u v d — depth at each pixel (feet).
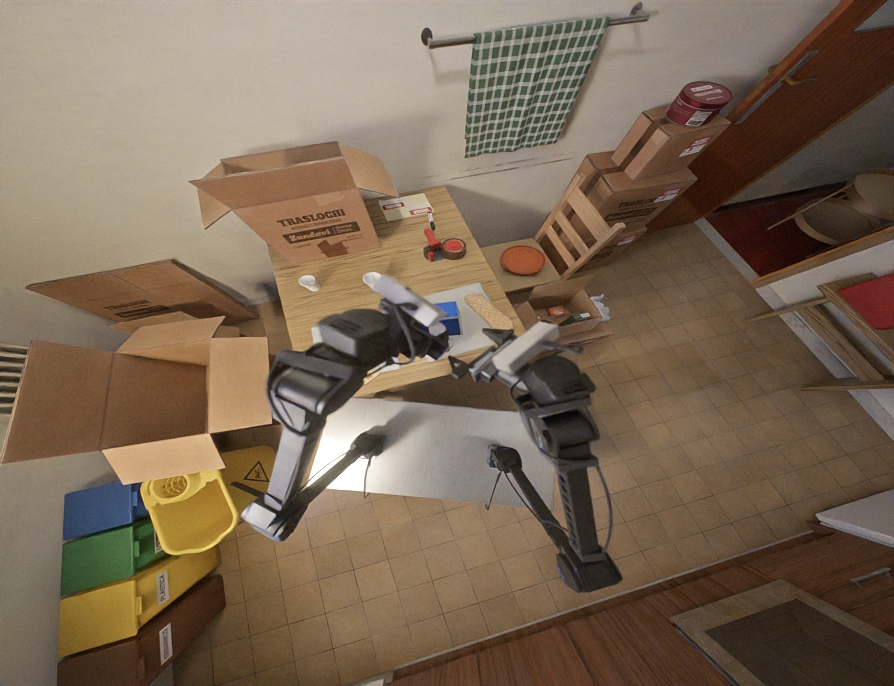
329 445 3.139
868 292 4.065
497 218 4.922
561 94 2.852
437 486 3.006
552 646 3.482
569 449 0.980
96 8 1.745
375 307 3.105
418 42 2.285
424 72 2.501
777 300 5.750
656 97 3.316
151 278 4.083
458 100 2.807
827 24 2.715
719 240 6.497
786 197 6.920
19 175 2.529
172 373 3.278
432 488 2.999
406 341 1.138
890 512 4.105
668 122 3.147
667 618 3.480
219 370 2.687
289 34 2.061
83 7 1.729
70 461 3.709
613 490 4.671
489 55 2.365
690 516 4.550
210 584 3.999
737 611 3.263
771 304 5.869
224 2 1.843
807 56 2.972
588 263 5.777
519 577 4.248
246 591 4.158
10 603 2.856
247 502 3.603
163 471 2.518
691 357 5.497
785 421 5.088
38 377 2.154
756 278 6.146
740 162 4.656
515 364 0.844
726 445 4.935
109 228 3.275
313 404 0.797
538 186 4.357
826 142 5.061
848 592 3.260
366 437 2.665
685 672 2.865
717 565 4.264
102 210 3.040
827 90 3.563
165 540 3.233
